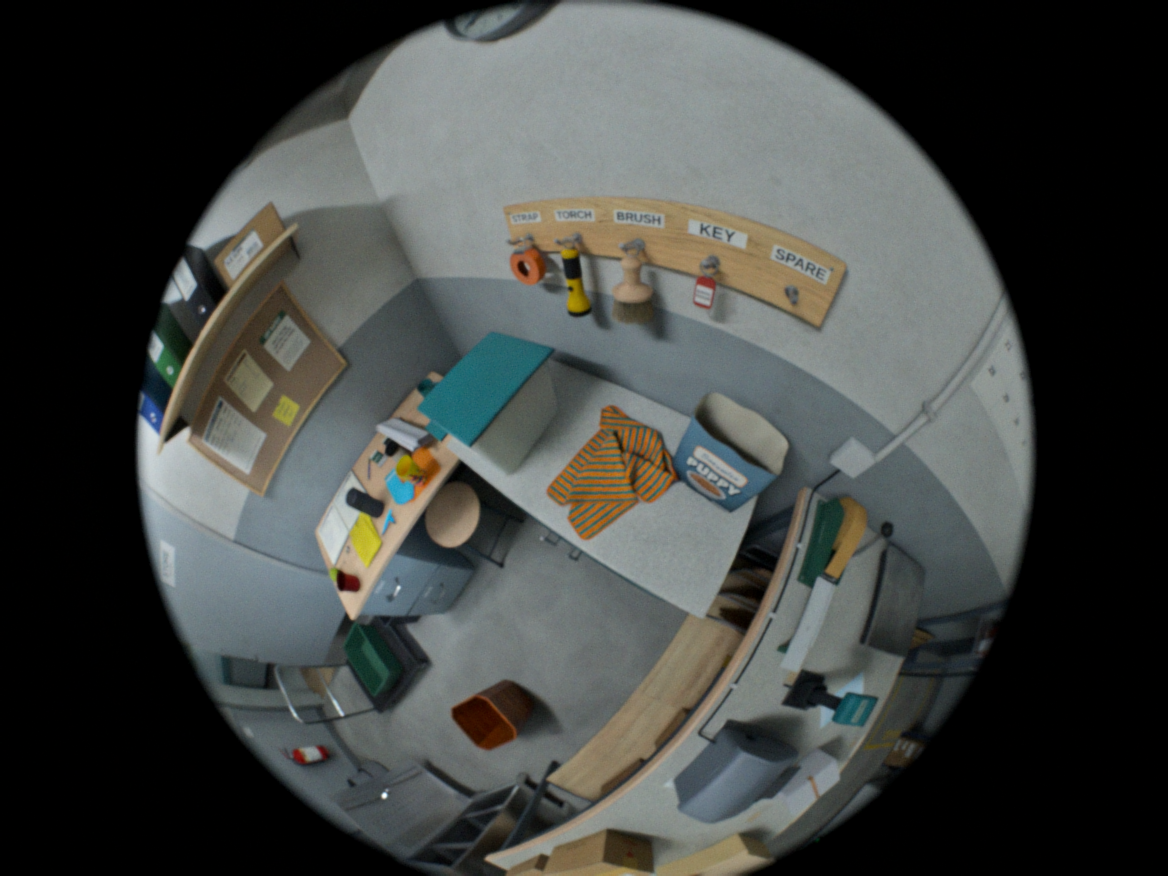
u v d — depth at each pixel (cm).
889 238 8.4
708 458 43.5
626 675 103.6
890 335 17.8
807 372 35.1
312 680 82.3
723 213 23.0
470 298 79.6
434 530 106.0
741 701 32.6
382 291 74.9
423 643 117.2
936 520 21.5
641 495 57.6
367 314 74.5
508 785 57.1
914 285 9.3
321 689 80.1
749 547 83.1
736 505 47.4
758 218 21.3
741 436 45.8
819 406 37.8
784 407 44.5
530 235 43.3
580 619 122.0
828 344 28.4
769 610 42.1
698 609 44.2
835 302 22.6
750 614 92.6
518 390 49.6
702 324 43.3
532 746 82.4
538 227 40.9
